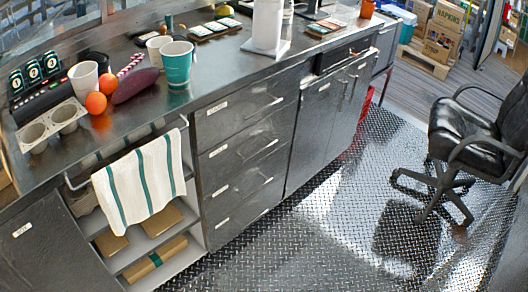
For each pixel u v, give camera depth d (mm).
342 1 2020
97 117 765
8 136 681
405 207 1771
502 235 1586
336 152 1874
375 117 2393
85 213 870
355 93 1626
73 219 787
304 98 1263
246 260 1485
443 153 1405
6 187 555
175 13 1194
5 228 525
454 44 3024
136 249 1089
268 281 1408
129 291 1191
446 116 1528
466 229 1642
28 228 591
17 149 650
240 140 1096
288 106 1207
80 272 808
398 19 1926
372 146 2147
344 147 1937
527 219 1250
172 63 812
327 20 1284
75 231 730
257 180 1337
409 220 1700
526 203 1423
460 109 1625
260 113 1098
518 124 1254
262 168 1313
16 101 740
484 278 1365
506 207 1764
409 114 2468
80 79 711
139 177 774
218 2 1325
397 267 1473
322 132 1567
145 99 831
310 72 1238
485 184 1930
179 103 825
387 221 1694
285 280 1417
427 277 1417
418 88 2801
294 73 1119
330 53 1224
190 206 1243
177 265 1326
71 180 853
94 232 839
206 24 1165
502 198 1829
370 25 1369
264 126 1159
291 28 1237
